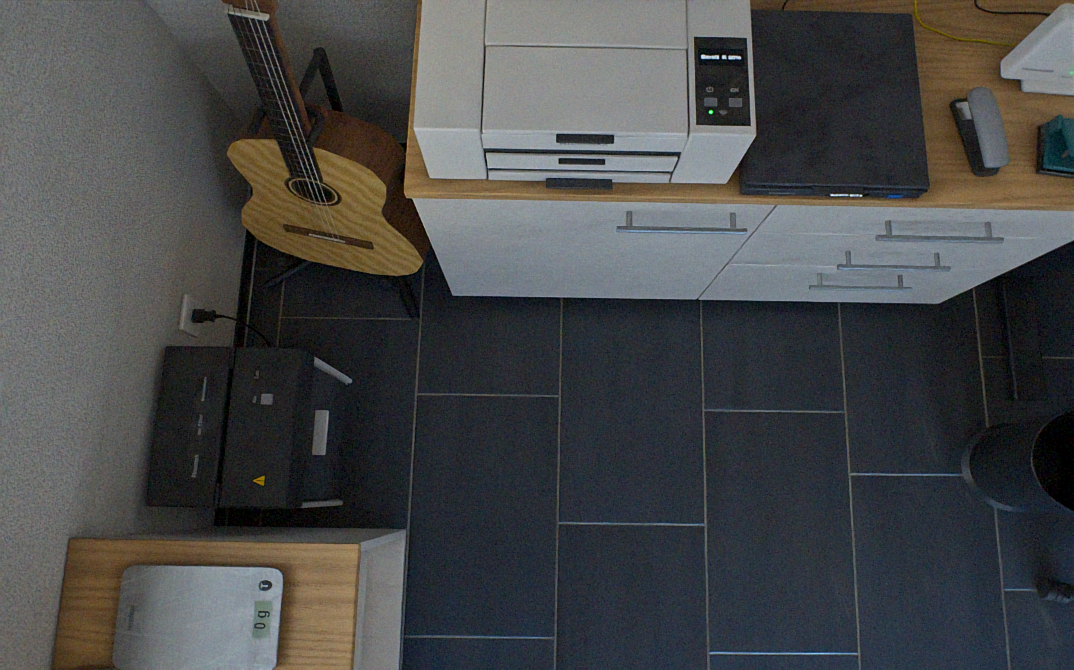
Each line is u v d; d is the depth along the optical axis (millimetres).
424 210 1308
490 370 1912
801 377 1919
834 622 1792
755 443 1882
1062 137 1229
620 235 1422
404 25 1485
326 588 1204
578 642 1775
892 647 1782
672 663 1768
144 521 1460
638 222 1352
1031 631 1793
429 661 1762
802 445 1882
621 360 1922
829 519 1844
